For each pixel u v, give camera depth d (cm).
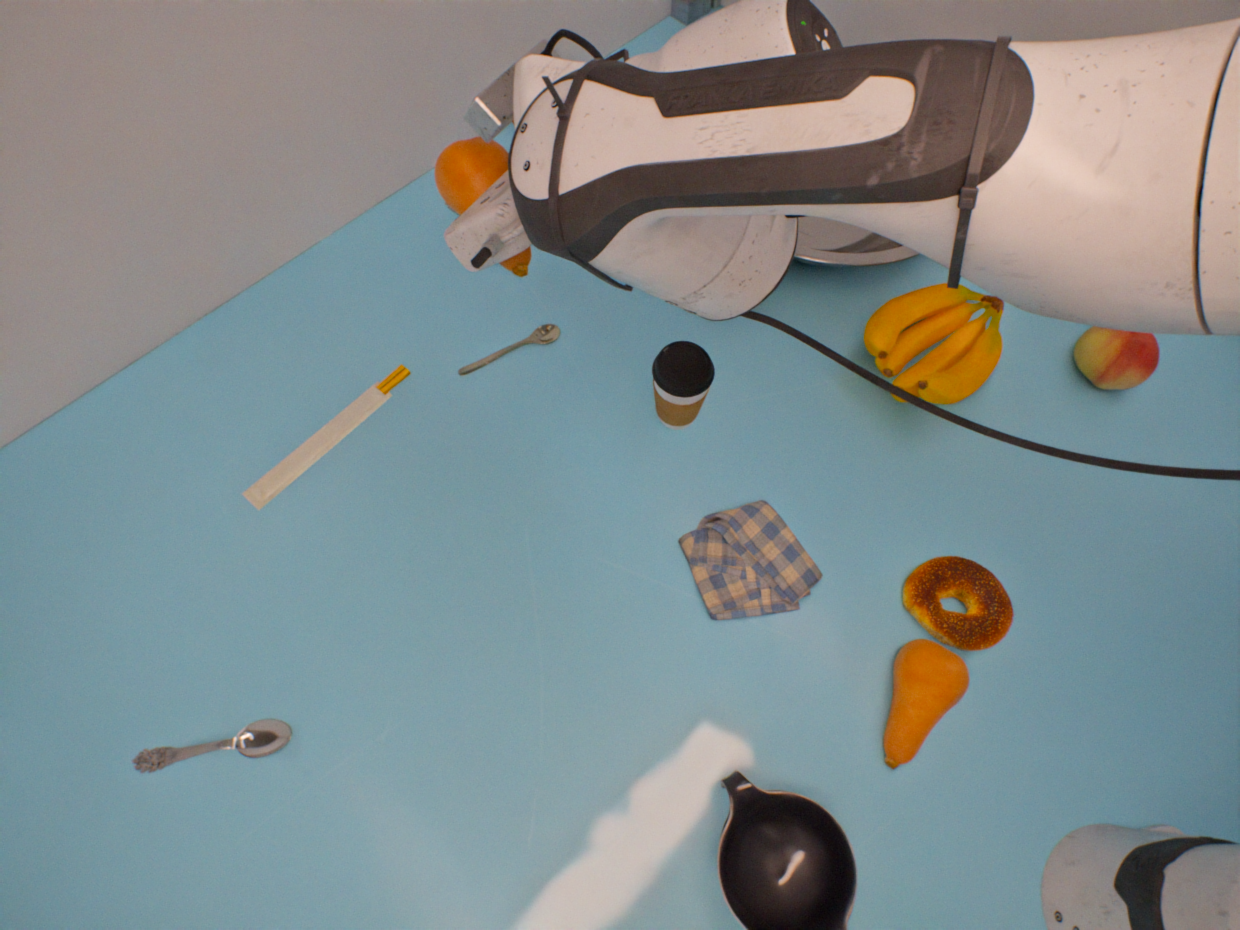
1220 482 86.6
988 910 67.6
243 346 93.6
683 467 86.8
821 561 82.0
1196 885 53.1
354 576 80.7
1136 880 58.3
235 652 77.0
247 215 90.6
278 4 77.3
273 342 93.9
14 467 86.0
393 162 101.4
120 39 69.1
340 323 95.2
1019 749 73.7
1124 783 72.4
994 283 31.0
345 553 81.8
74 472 85.8
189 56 74.3
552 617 79.0
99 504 84.1
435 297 97.2
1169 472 38.5
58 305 81.0
